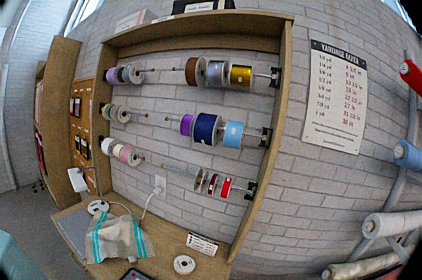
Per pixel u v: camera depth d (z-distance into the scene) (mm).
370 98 295
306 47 379
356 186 359
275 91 457
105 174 797
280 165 486
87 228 474
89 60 831
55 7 761
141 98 663
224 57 500
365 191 335
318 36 346
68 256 631
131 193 800
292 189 477
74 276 479
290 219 489
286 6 361
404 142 144
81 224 478
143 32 493
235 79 406
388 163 267
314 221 447
